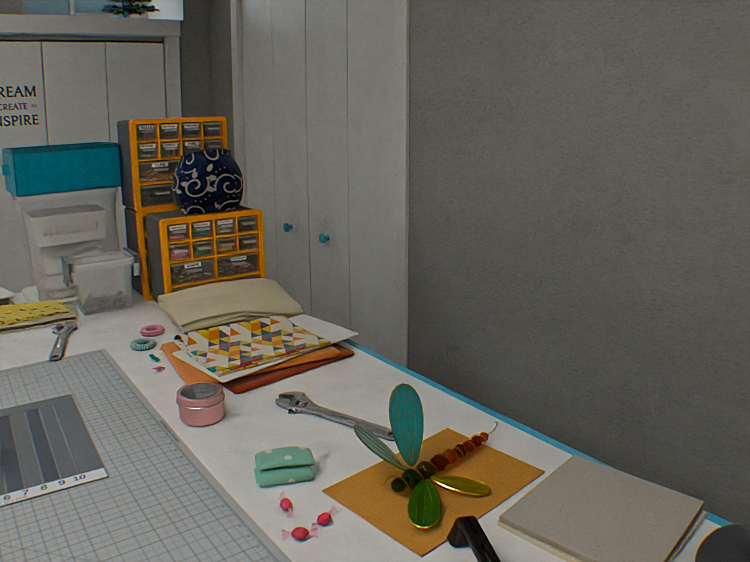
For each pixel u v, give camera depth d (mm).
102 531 725
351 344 1387
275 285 1620
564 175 1521
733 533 609
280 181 2729
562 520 742
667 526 718
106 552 687
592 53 1396
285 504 785
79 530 724
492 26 1624
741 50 1120
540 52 1515
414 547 717
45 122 2717
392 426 860
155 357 1273
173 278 1555
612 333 1476
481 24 1654
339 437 983
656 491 793
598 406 1538
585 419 1577
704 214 1244
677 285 1319
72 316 1506
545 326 1644
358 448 950
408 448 857
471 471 880
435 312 2001
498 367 1809
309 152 2496
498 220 1724
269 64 2663
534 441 967
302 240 2647
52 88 2705
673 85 1250
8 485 804
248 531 741
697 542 707
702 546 623
